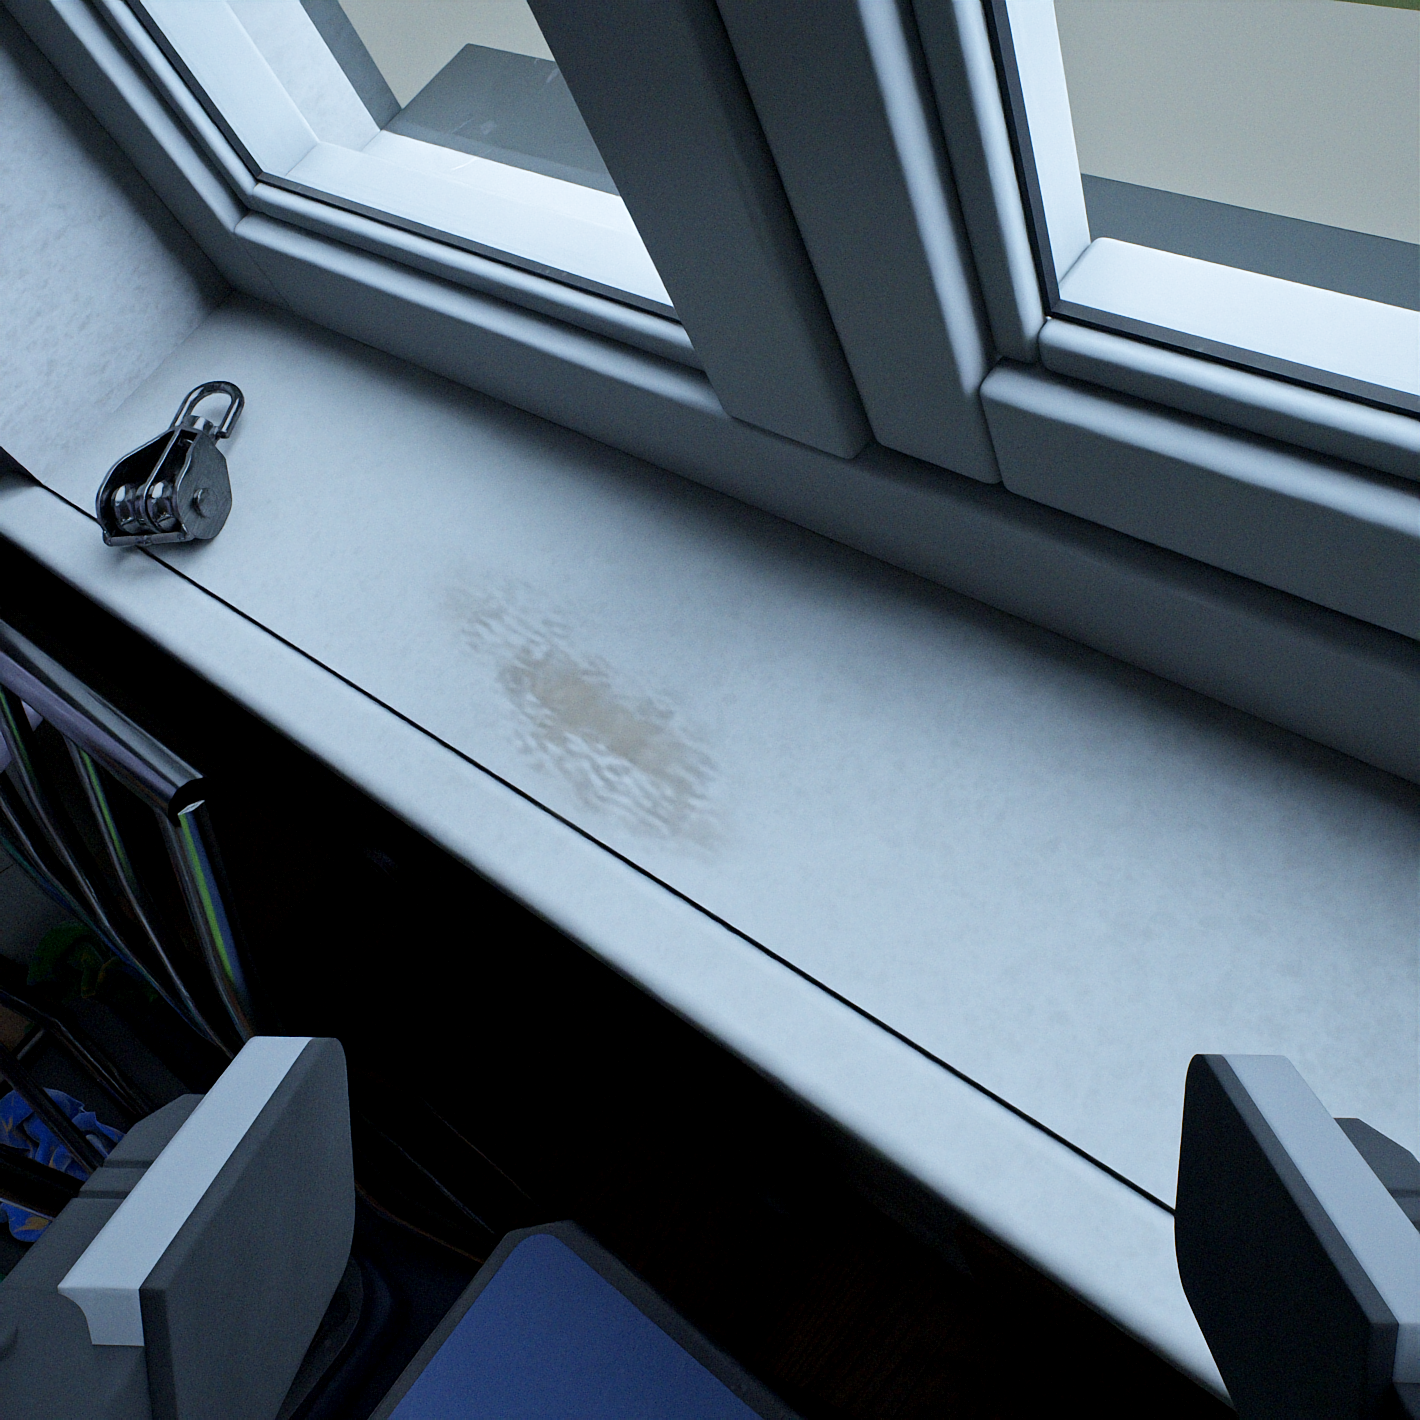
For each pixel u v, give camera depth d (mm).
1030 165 371
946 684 518
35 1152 1005
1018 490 462
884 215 388
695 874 512
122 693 1306
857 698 527
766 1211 1317
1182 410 400
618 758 550
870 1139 445
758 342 473
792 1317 1297
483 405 684
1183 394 390
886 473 497
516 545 628
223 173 704
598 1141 1447
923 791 499
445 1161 1492
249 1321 102
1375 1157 108
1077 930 455
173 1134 113
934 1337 1249
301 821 1267
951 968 462
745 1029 475
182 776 581
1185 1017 430
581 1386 606
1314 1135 104
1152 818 466
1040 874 468
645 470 625
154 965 846
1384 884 430
